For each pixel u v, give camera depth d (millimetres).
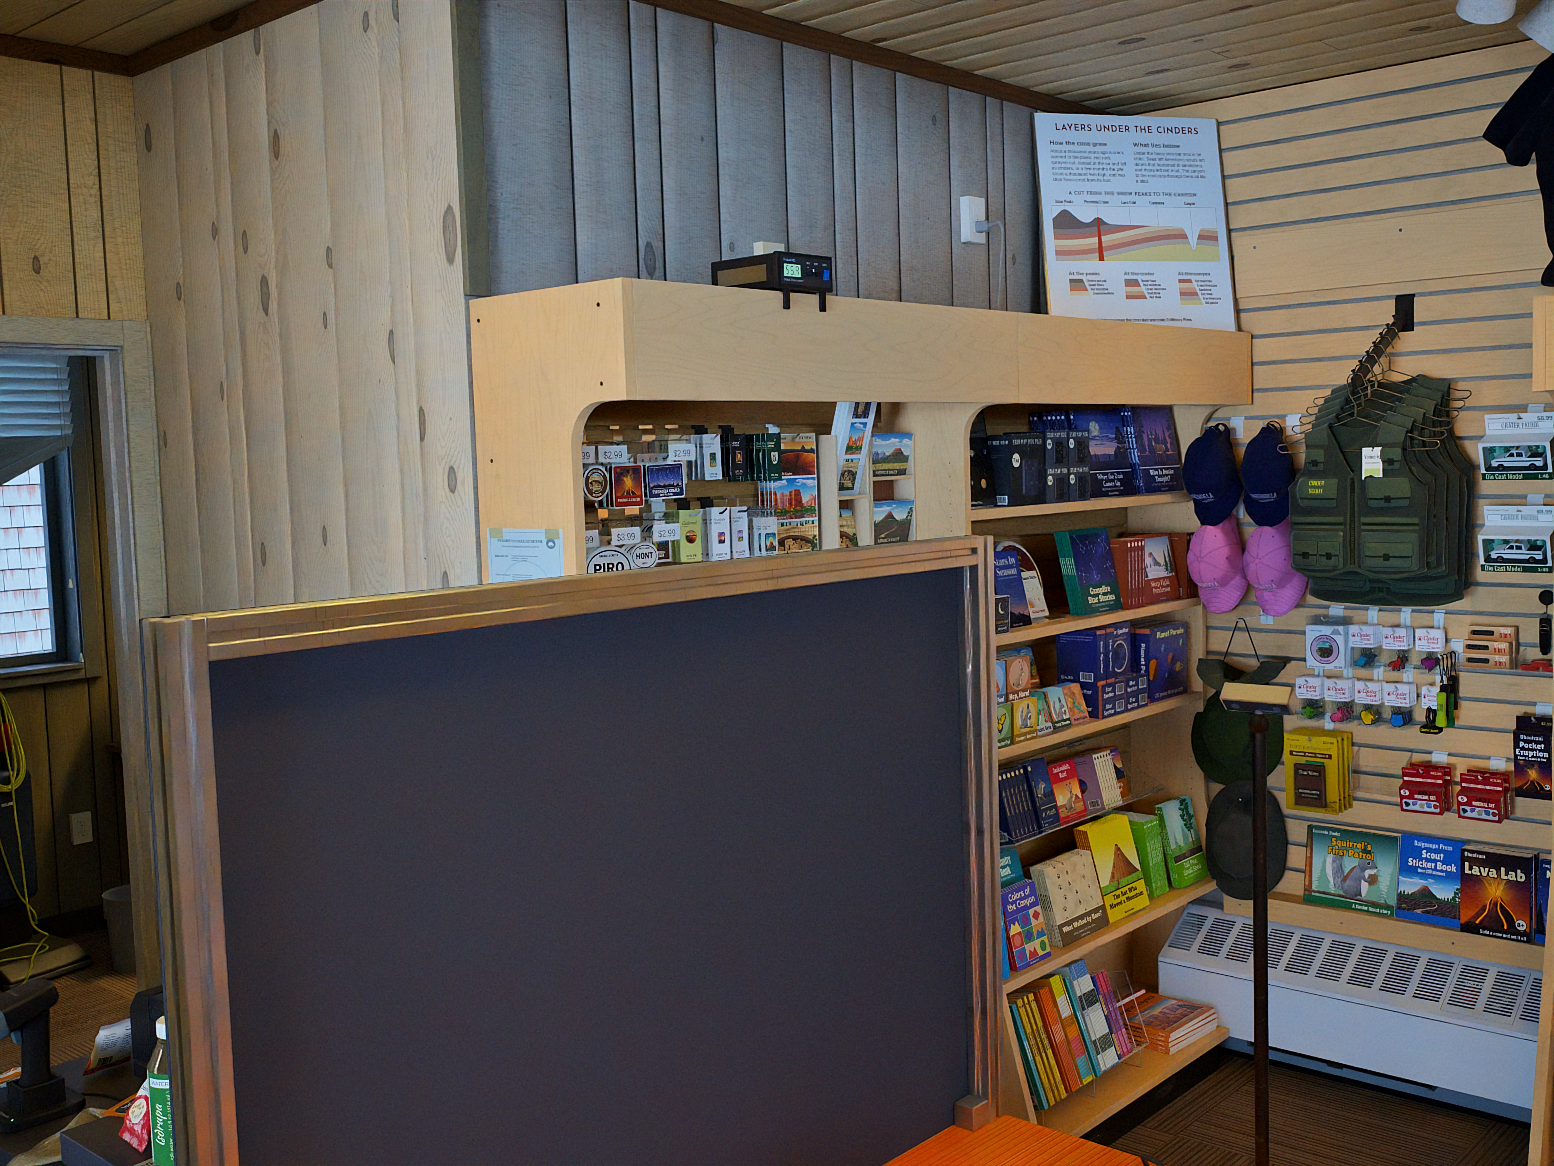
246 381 3375
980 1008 2286
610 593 1719
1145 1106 4045
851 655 2081
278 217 3237
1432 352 4061
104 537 6023
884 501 3593
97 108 3551
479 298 2824
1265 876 1960
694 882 1873
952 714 2256
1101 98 4345
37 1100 2145
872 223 3731
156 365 3641
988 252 4108
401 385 2993
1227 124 4373
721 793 1903
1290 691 1916
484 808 1638
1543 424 3767
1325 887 4314
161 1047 1748
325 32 3069
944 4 3382
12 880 5505
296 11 3131
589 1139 1761
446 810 1602
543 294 2702
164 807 1362
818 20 3476
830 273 2948
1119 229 4272
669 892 1843
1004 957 3690
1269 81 4205
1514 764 3900
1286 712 1923
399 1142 1571
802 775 2014
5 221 3406
